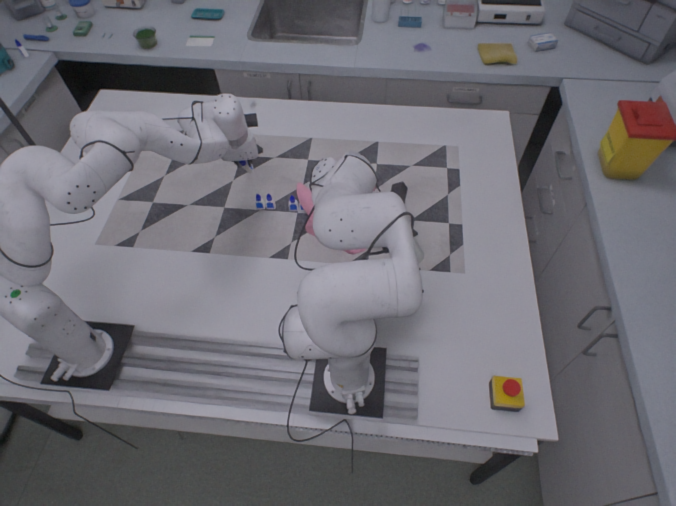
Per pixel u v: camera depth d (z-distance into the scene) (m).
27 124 1.792
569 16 1.854
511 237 1.432
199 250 1.427
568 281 1.563
